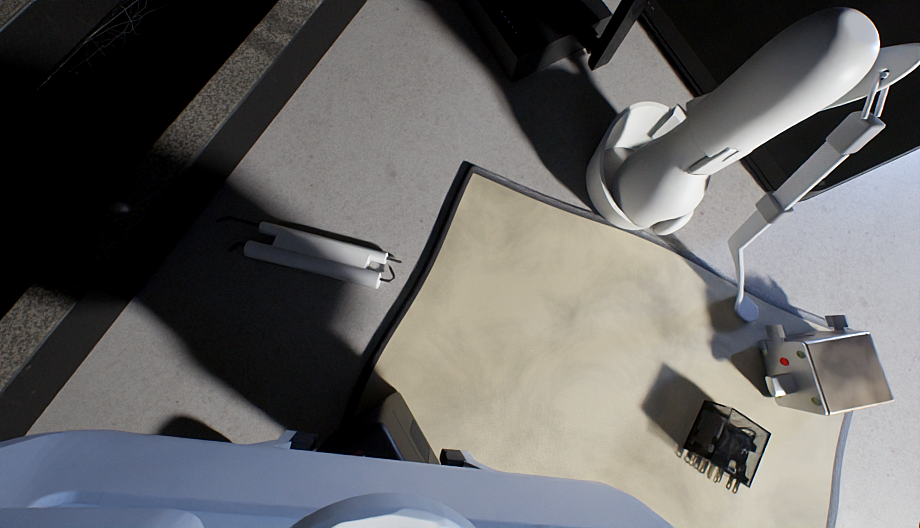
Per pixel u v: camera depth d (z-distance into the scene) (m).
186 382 0.197
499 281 0.224
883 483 0.221
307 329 0.209
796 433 0.220
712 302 0.233
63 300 0.171
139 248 0.189
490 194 0.234
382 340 0.209
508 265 0.226
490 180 0.236
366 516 0.060
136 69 0.312
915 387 0.236
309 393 0.202
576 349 0.219
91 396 0.192
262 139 0.231
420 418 0.203
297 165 0.229
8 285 0.224
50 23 0.215
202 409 0.195
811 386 0.198
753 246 0.247
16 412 0.173
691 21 0.252
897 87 0.206
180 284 0.208
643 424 0.213
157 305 0.204
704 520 0.205
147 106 0.336
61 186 0.305
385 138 0.239
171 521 0.052
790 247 0.249
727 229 0.248
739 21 0.238
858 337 0.204
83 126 0.297
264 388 0.200
